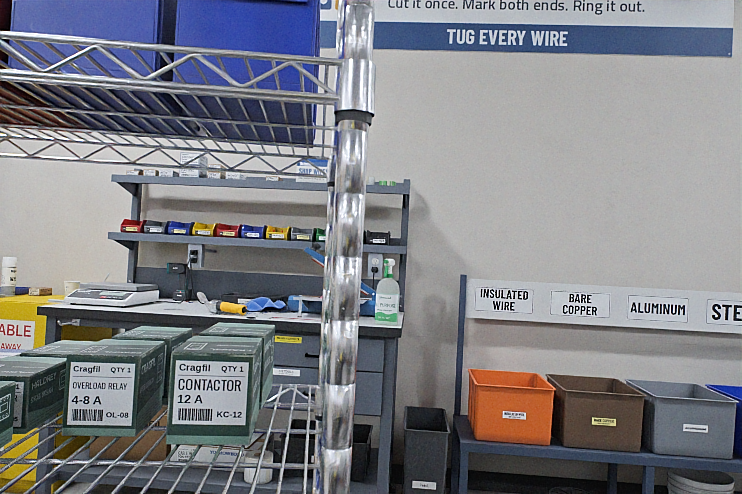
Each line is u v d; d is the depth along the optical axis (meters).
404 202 2.935
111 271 3.134
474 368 2.965
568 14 2.980
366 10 0.454
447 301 2.987
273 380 2.248
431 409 2.768
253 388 0.599
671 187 2.917
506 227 2.975
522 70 2.994
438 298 2.991
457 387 2.881
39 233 3.173
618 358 2.911
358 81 0.447
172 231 2.814
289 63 0.449
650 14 2.947
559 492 2.625
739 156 2.895
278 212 3.071
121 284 2.615
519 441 2.463
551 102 2.977
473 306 2.899
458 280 2.986
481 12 3.015
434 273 2.997
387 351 2.235
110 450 2.586
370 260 2.737
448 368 2.976
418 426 2.768
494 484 2.935
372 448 2.911
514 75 2.996
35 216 3.178
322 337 0.871
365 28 0.453
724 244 2.888
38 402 0.612
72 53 0.559
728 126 2.904
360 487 2.405
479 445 2.443
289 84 0.572
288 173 0.885
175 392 0.580
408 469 2.396
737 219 2.887
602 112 2.955
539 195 2.967
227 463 0.545
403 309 2.919
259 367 0.677
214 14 0.573
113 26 0.563
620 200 2.934
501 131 2.992
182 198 3.115
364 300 2.550
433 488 2.386
